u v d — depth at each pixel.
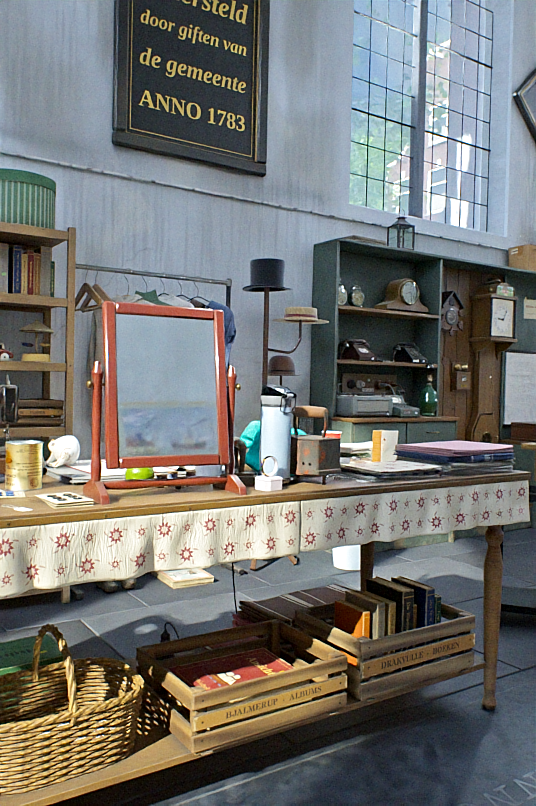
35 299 3.068
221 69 4.005
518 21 5.475
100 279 3.671
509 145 5.465
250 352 4.198
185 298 3.948
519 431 5.321
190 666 1.916
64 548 1.375
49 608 3.106
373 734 2.052
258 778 1.810
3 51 3.370
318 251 4.363
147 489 1.679
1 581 1.307
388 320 4.766
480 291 5.153
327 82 4.457
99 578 1.423
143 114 3.751
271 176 4.243
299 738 2.020
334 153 4.506
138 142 3.712
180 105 3.870
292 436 1.848
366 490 1.814
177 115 3.862
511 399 5.498
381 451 2.249
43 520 1.355
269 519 1.651
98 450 1.520
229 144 4.049
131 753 1.636
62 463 1.907
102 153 3.656
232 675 1.863
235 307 4.131
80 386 3.629
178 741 1.695
